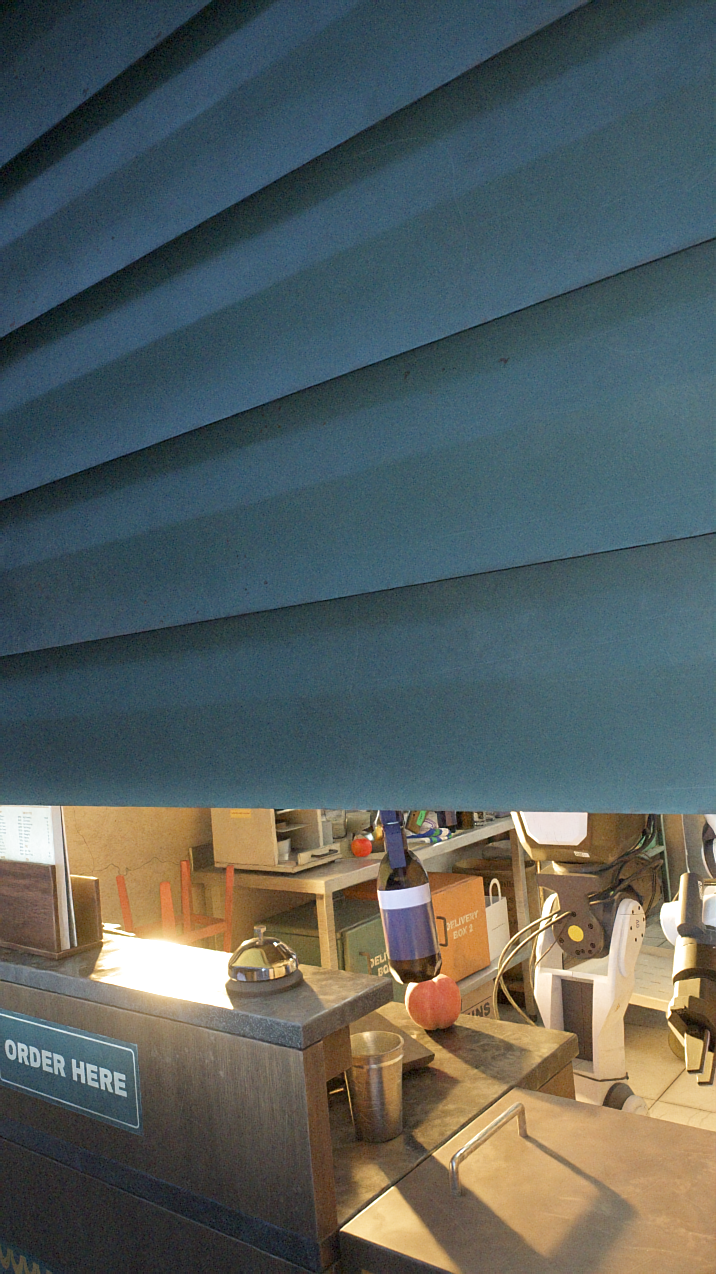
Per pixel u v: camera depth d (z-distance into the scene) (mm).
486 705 582
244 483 701
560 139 523
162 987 1012
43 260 836
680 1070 3229
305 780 680
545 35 531
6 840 1265
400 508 614
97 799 833
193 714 751
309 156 629
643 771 521
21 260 856
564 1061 1254
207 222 709
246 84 665
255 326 682
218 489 720
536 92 538
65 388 824
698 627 499
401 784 625
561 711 552
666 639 509
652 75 493
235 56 680
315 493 654
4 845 1269
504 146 549
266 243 675
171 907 2708
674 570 509
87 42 776
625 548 525
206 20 695
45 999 1120
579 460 534
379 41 597
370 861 3075
